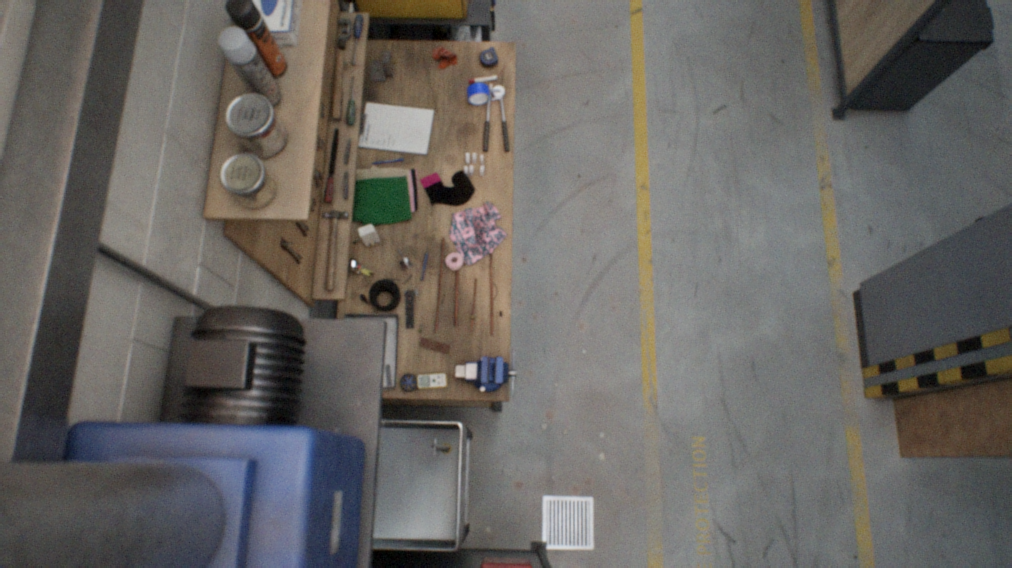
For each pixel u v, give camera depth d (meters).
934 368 2.906
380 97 2.924
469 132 2.878
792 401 3.470
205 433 0.991
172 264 1.437
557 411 3.464
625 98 3.922
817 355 3.530
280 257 2.063
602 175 3.799
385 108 2.905
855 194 3.760
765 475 3.377
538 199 3.764
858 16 3.643
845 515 3.325
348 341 1.430
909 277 3.101
